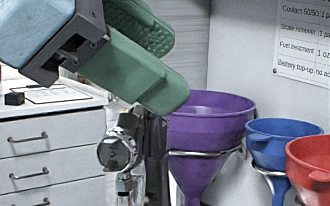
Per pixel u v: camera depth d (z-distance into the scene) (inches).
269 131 30.03
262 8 31.14
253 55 32.31
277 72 31.11
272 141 27.00
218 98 33.92
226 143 30.14
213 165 31.12
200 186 32.09
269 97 32.00
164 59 33.32
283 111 31.42
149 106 15.13
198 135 29.15
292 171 23.36
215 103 34.08
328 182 21.96
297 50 29.79
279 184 28.57
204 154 29.94
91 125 92.27
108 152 22.42
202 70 35.15
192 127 28.93
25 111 84.32
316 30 28.63
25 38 11.96
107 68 13.72
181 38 33.57
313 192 22.52
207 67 35.34
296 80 30.33
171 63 33.69
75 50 12.83
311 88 29.68
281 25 30.27
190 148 29.84
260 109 32.68
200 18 33.93
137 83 14.27
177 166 31.10
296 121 29.75
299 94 30.35
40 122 86.87
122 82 14.18
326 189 22.07
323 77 28.87
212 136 29.32
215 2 33.80
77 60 13.28
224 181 36.08
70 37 12.23
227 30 33.49
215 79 35.03
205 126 28.95
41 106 85.66
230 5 32.92
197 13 33.70
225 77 34.34
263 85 32.17
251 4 31.69
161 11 32.24
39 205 88.92
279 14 30.23
